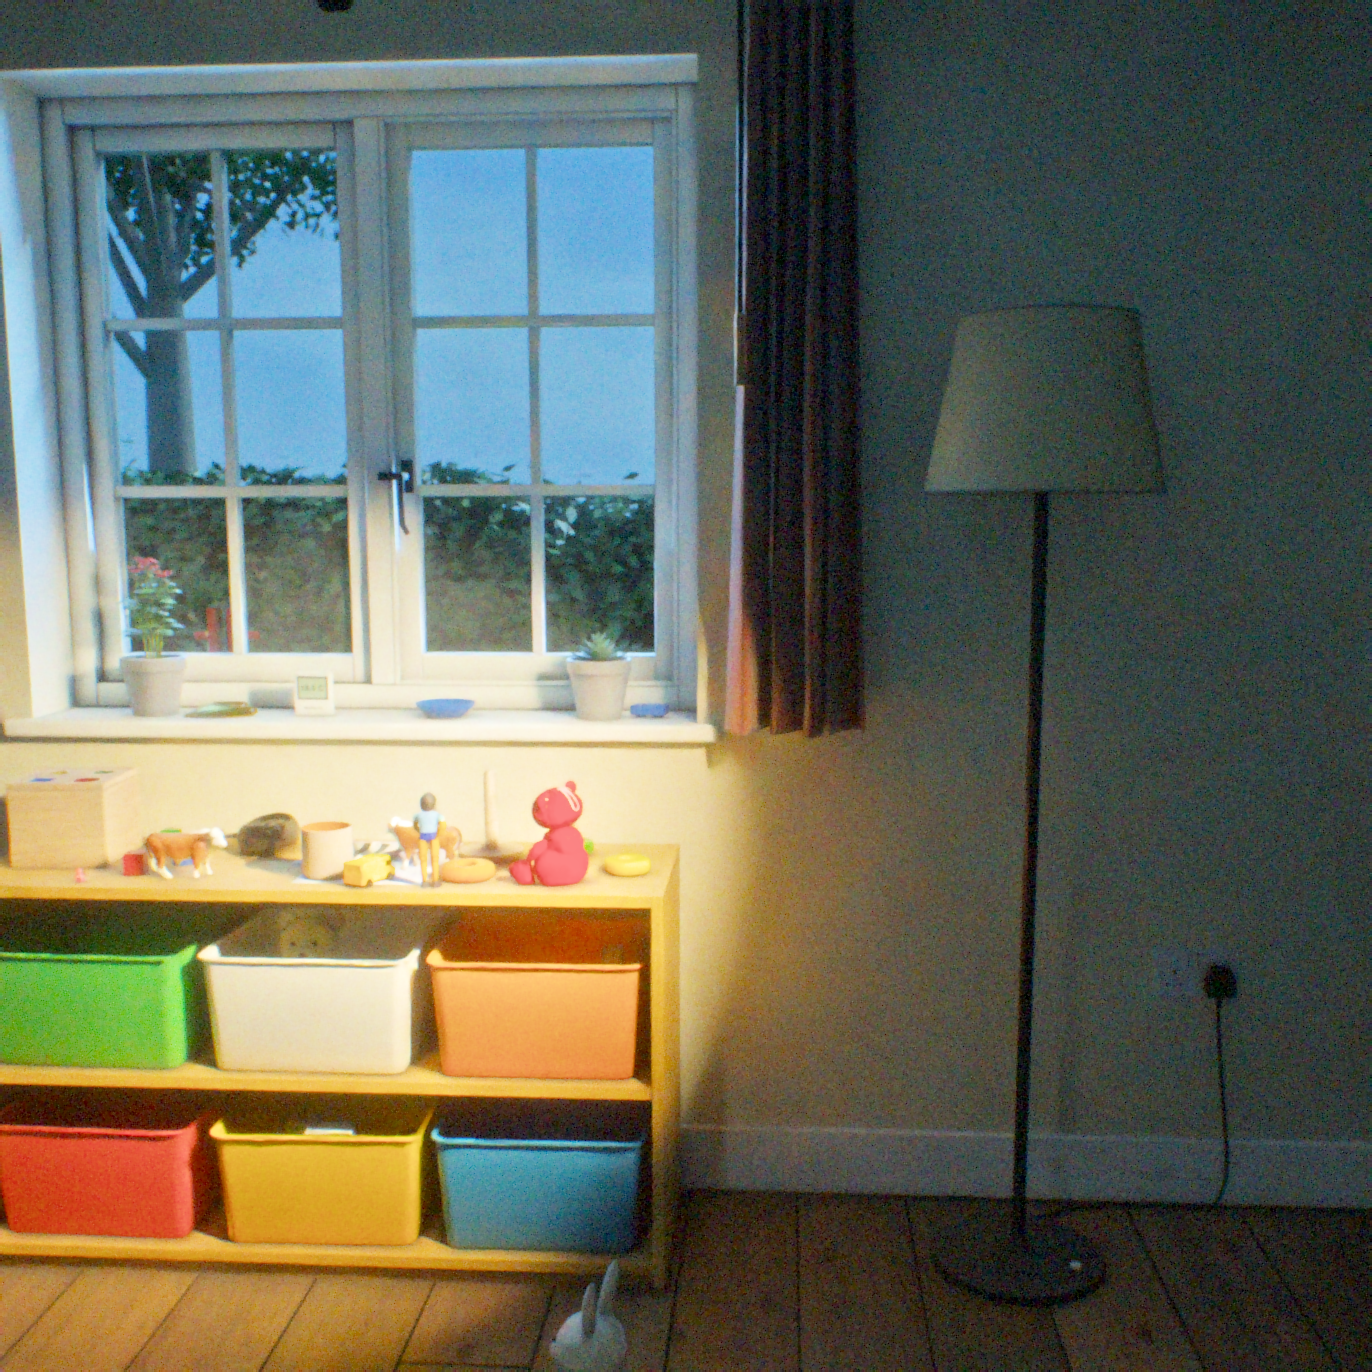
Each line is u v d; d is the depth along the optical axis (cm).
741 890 261.5
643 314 267.1
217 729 260.4
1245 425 244.0
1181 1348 217.3
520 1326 223.5
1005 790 255.6
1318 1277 237.3
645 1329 222.7
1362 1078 258.4
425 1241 239.8
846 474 243.6
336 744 262.9
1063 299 243.2
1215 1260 242.9
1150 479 212.6
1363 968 255.6
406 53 245.0
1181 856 255.1
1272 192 238.6
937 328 245.3
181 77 254.1
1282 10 234.6
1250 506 245.8
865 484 249.8
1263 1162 260.2
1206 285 241.3
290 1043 234.0
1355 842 252.6
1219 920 256.2
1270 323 241.5
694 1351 216.8
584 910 261.1
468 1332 221.9
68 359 272.4
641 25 241.7
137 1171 238.4
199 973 242.6
